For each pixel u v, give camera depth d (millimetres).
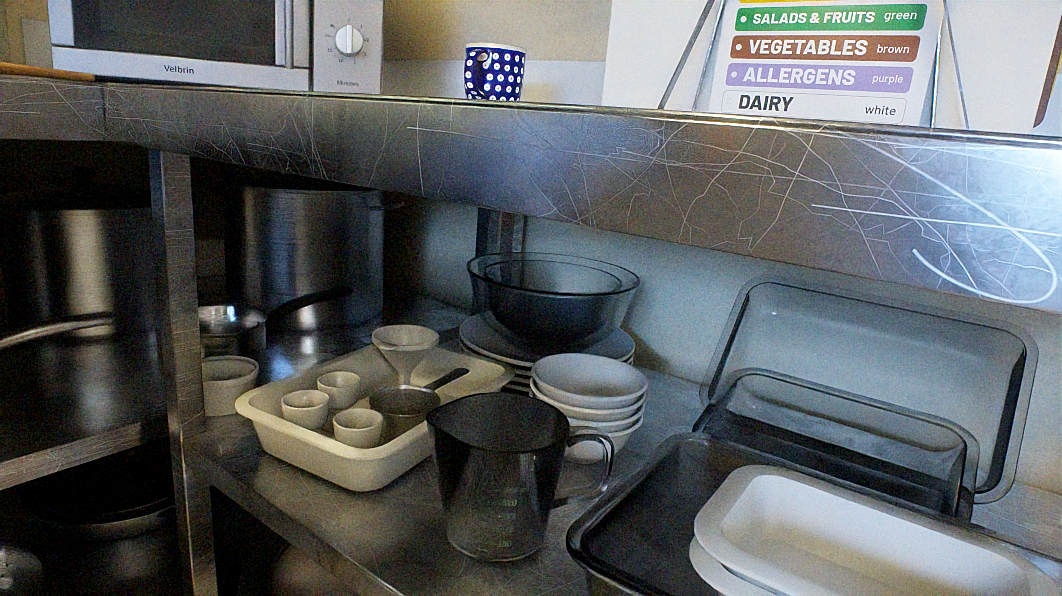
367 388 821
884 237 218
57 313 894
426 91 1225
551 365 744
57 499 1065
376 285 1129
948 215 205
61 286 886
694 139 252
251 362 792
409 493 619
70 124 559
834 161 223
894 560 494
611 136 274
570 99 1039
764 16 646
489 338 942
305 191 977
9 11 983
